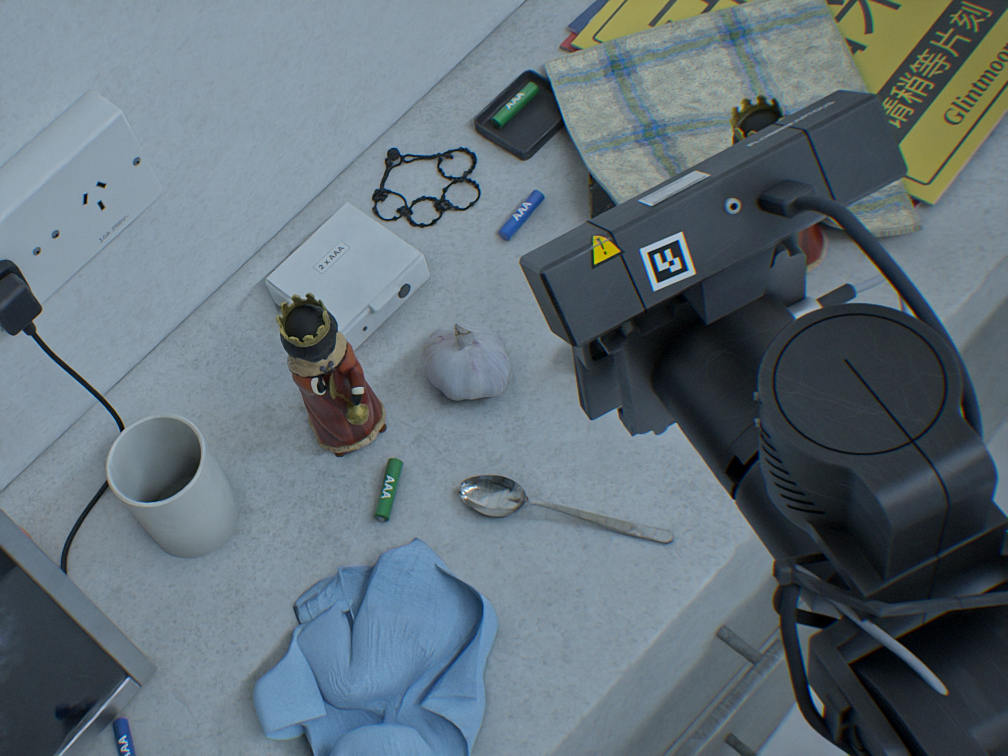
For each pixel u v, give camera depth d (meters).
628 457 1.022
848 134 0.506
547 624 0.977
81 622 0.968
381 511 1.036
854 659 0.519
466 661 0.950
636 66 1.172
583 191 1.141
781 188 0.501
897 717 0.478
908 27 1.131
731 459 0.548
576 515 0.999
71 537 1.097
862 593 0.477
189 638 1.036
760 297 0.569
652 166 1.082
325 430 1.063
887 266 0.468
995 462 0.951
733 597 1.067
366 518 1.048
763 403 0.471
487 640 0.971
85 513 1.104
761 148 0.509
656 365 0.577
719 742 1.271
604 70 1.179
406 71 1.202
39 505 1.122
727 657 1.143
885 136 0.508
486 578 1.003
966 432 0.449
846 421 0.461
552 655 0.965
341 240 1.137
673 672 1.066
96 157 0.972
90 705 1.003
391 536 1.036
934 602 0.477
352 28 1.130
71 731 1.000
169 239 1.118
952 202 1.058
